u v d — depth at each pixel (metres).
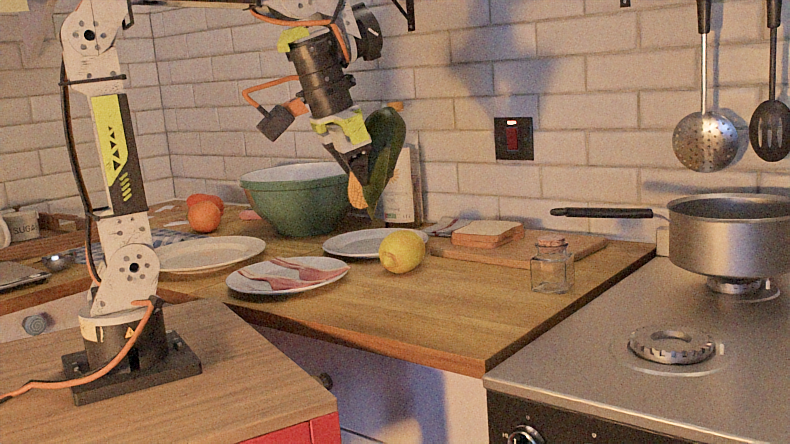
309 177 1.791
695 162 1.223
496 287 1.159
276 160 1.944
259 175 1.736
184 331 1.026
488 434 0.886
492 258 1.282
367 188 0.976
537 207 1.482
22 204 1.912
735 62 1.196
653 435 0.750
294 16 0.891
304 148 1.868
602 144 1.368
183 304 1.150
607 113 1.349
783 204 1.097
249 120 1.977
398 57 1.621
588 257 1.285
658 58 1.271
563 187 1.436
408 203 1.578
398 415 1.026
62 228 1.851
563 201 1.447
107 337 0.844
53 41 1.945
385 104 1.672
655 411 0.750
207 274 1.371
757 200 1.131
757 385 0.789
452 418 0.964
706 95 1.187
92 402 0.817
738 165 1.226
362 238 1.513
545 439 0.835
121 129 0.823
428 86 1.586
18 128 1.888
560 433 0.820
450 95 1.558
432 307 1.089
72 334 1.051
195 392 0.824
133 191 0.840
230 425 0.739
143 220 0.853
